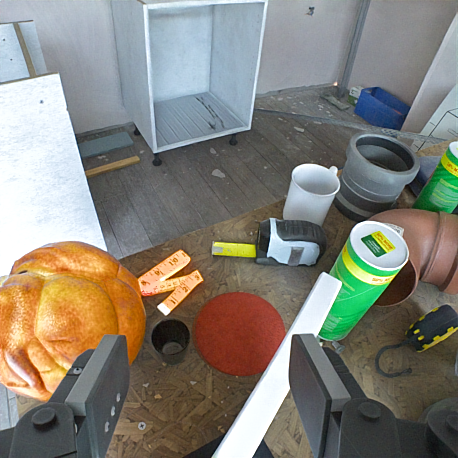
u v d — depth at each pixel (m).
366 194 0.572
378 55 2.380
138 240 1.512
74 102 1.851
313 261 0.519
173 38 1.830
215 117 1.967
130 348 0.325
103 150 1.925
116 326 0.315
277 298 0.492
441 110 1.642
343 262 0.358
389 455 0.059
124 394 0.105
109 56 1.773
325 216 0.560
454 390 0.408
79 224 1.070
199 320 0.455
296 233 0.482
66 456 0.058
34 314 0.295
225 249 0.535
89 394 0.077
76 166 0.921
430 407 0.377
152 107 1.526
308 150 2.111
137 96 1.660
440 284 0.479
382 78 2.424
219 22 1.806
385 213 0.493
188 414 0.373
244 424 0.149
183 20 1.782
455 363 0.434
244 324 0.456
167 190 1.752
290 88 2.648
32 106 0.743
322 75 2.701
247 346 0.434
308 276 0.523
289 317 0.472
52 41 1.570
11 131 0.754
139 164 1.888
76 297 0.304
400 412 0.386
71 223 1.048
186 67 2.002
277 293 0.498
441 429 0.064
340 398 0.077
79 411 0.074
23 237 0.978
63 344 0.280
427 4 1.942
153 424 0.362
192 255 0.534
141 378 0.397
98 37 1.672
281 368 0.169
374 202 0.575
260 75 2.396
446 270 0.453
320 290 0.204
